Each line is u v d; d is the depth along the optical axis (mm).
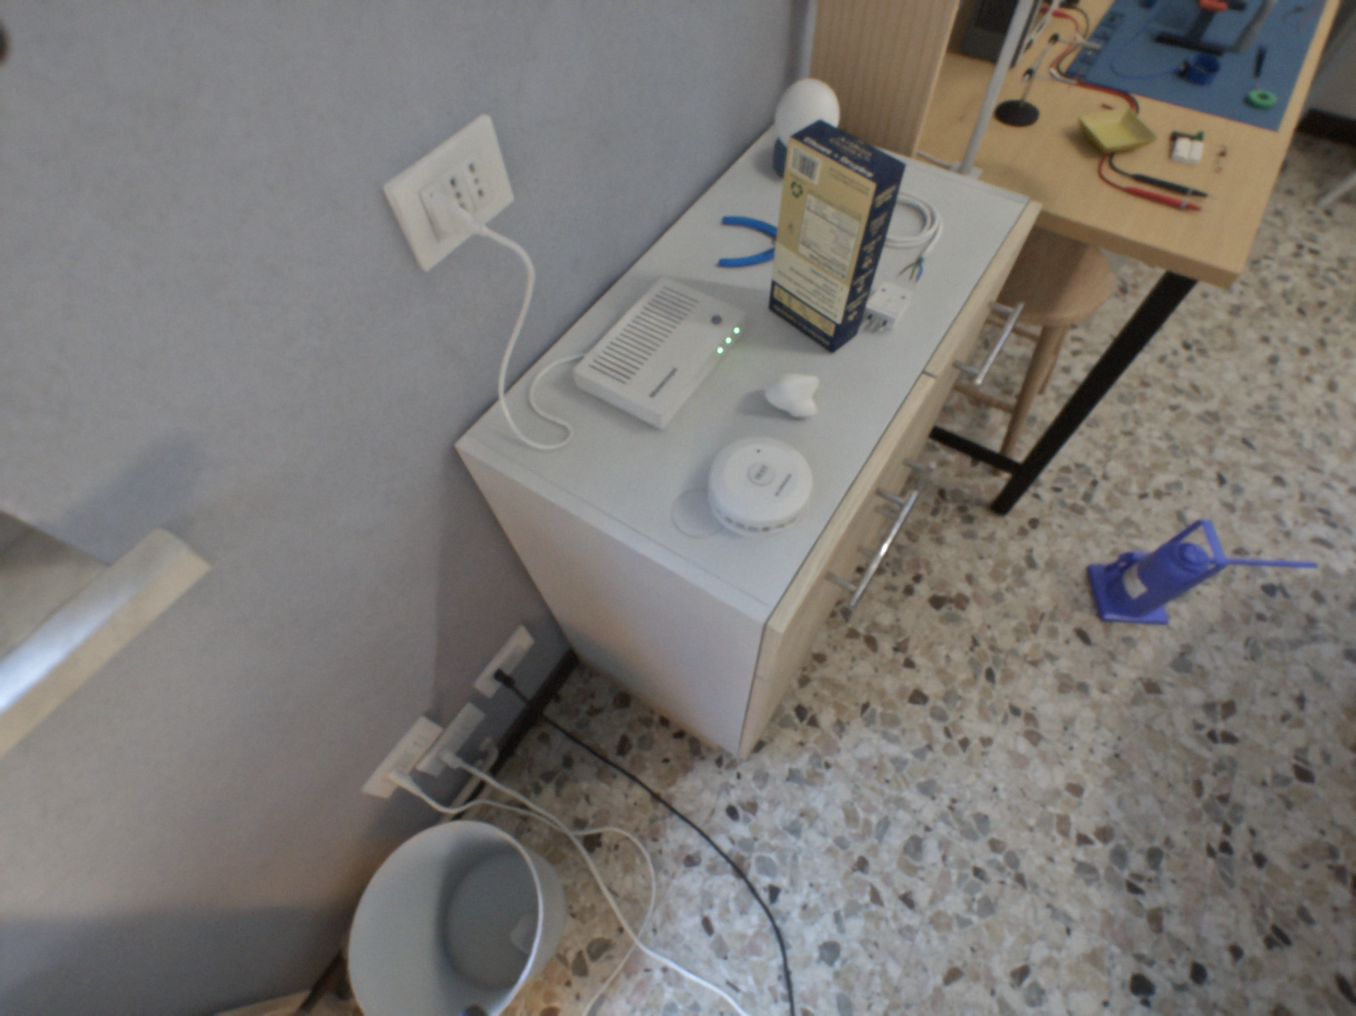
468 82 532
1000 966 1128
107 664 505
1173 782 1267
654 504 664
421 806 1096
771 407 723
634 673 1151
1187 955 1133
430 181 534
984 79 1129
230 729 645
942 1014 1097
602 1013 1104
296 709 713
